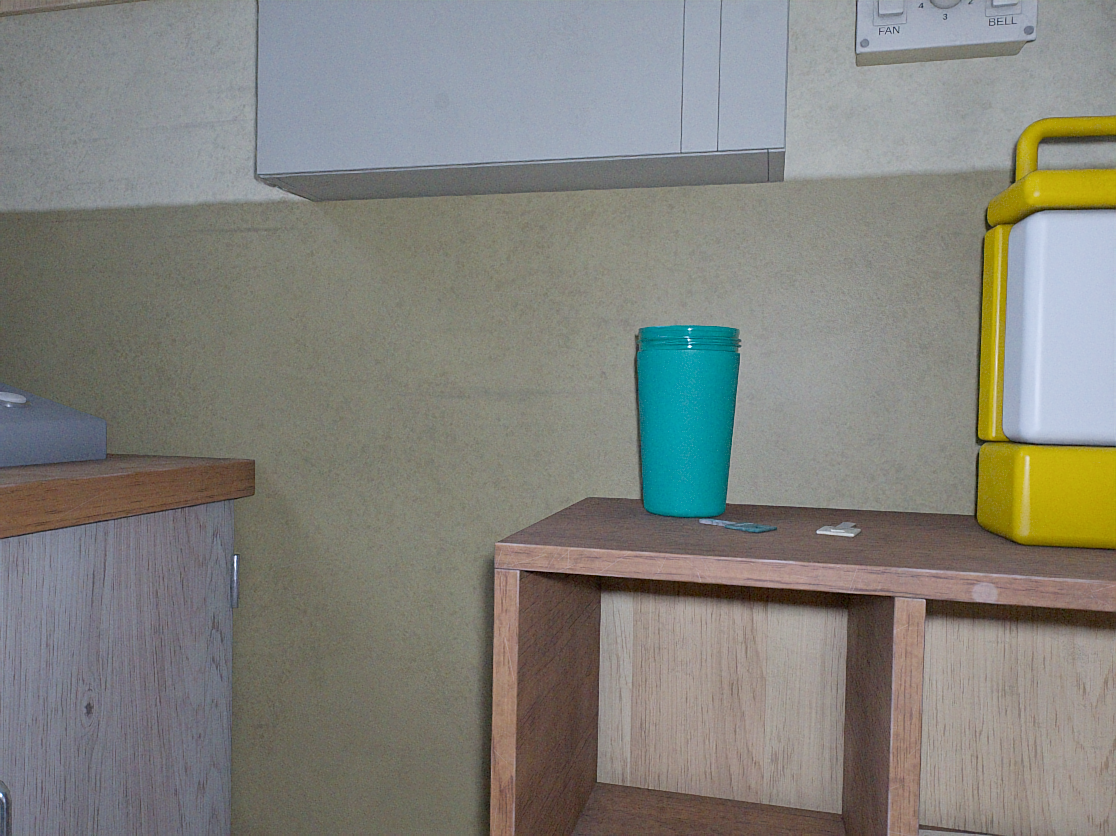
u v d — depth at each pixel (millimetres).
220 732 779
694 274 693
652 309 702
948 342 647
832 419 669
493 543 740
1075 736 623
